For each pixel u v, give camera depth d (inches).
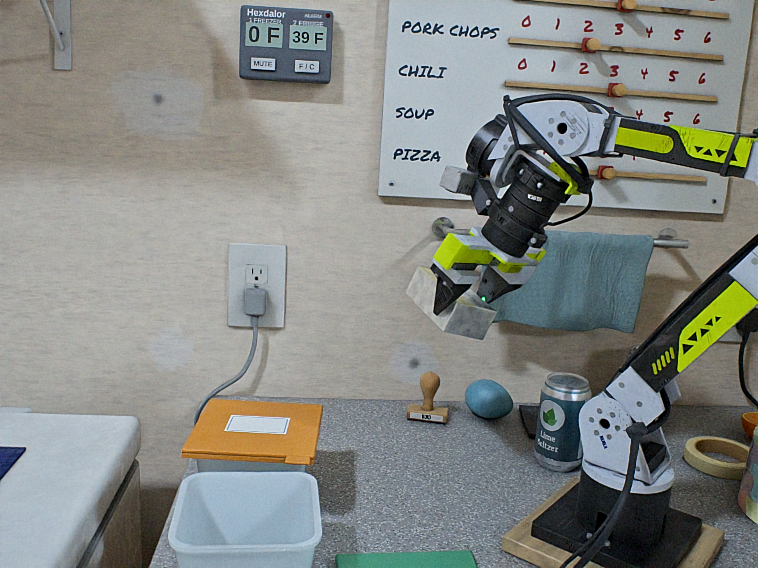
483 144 30.64
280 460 29.82
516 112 28.83
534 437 40.95
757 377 48.00
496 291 33.60
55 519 29.76
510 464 37.77
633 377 27.88
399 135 41.93
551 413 36.57
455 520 32.07
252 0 40.08
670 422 44.50
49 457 34.98
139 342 43.93
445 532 31.07
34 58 39.78
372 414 43.21
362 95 41.75
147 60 40.33
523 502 33.96
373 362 45.47
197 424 32.07
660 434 29.84
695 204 44.36
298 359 45.02
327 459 37.15
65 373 43.98
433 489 34.72
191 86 40.84
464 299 32.28
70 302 43.03
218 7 40.01
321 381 45.47
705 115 43.15
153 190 41.97
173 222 42.48
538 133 28.34
